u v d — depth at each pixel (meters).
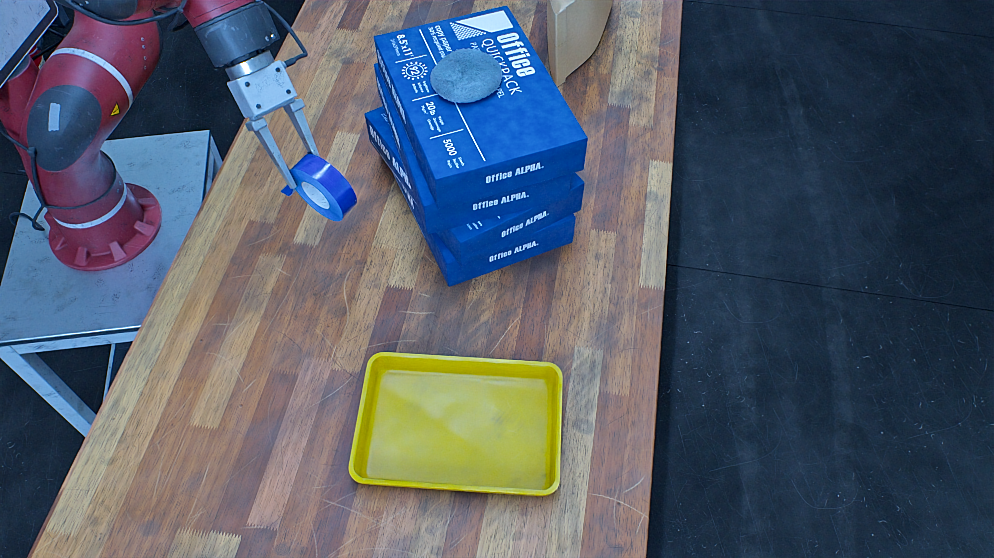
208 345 1.129
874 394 2.011
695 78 2.692
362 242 1.235
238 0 0.922
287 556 0.960
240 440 1.047
